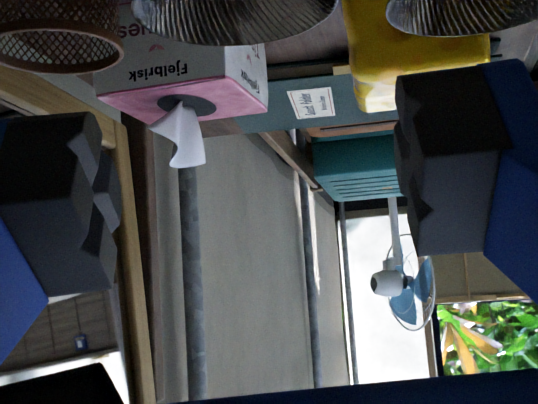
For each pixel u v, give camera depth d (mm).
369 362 3879
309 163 2325
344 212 3959
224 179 1659
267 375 1875
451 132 80
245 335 1682
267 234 2045
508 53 816
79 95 937
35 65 486
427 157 78
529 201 77
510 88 84
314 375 2517
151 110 624
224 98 601
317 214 3178
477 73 87
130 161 826
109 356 700
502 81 85
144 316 779
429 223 86
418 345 3839
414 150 84
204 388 1195
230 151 1732
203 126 1048
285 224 2429
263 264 1971
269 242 2057
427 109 83
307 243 2576
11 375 535
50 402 52
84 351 651
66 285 92
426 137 80
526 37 769
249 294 1769
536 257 81
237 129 1078
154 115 640
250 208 1859
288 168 2555
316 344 2528
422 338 3839
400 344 3863
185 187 1235
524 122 80
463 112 82
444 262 3774
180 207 1240
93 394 61
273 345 1989
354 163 1930
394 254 2818
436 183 81
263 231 2003
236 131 1090
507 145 78
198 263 1223
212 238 1500
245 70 591
